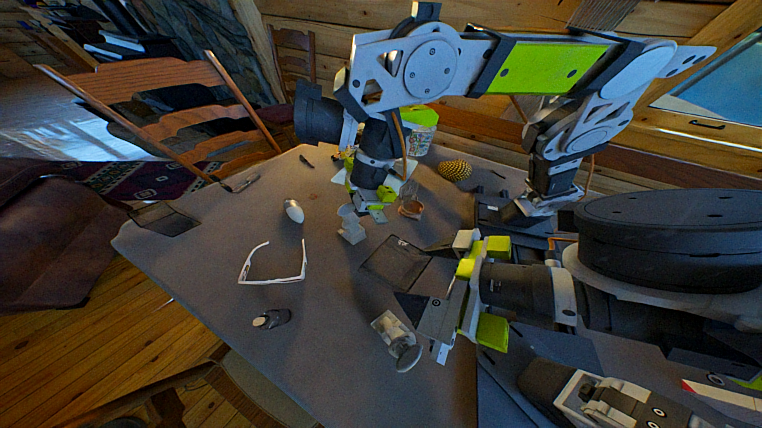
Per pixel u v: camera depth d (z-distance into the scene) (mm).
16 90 2582
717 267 73
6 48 2702
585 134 209
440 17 879
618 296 101
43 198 820
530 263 174
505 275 157
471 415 291
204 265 422
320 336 347
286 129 1422
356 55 129
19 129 1968
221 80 697
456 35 127
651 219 81
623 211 92
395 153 227
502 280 155
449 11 850
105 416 315
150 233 468
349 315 373
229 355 501
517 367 305
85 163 1665
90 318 926
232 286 396
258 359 315
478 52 137
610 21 630
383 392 303
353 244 473
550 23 746
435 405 296
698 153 833
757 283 75
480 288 163
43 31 2786
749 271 72
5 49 2701
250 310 368
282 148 2004
